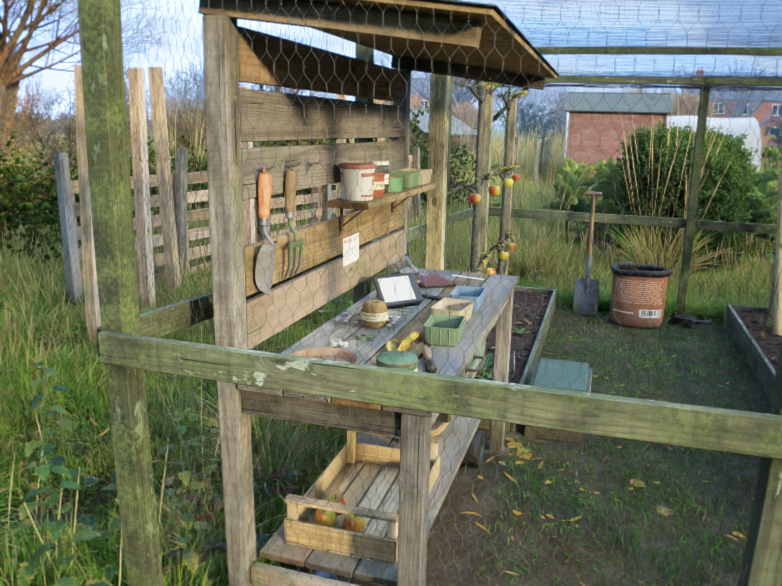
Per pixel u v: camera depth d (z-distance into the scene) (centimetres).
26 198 955.4
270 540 191.8
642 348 455.2
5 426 315.1
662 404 112.2
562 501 265.1
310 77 193.2
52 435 312.0
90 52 132.7
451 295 234.0
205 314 188.0
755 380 397.5
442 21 135.4
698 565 224.6
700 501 264.9
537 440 317.7
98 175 138.6
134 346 142.9
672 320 508.9
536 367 349.6
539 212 547.0
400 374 125.2
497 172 396.9
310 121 196.0
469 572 221.3
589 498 267.3
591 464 293.7
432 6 128.4
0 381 359.2
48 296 512.6
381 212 265.6
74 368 388.8
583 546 235.8
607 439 317.4
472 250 380.2
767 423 107.2
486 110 418.2
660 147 666.1
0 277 597.9
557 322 514.4
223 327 166.2
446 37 135.9
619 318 505.6
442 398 123.7
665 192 684.0
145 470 157.1
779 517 112.1
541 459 299.3
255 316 174.8
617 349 452.5
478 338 205.5
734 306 511.3
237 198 161.0
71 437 311.0
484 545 236.2
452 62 274.9
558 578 215.3
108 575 184.2
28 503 176.9
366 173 210.8
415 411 154.6
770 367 373.2
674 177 664.7
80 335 429.4
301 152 192.1
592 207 527.8
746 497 267.6
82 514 248.7
